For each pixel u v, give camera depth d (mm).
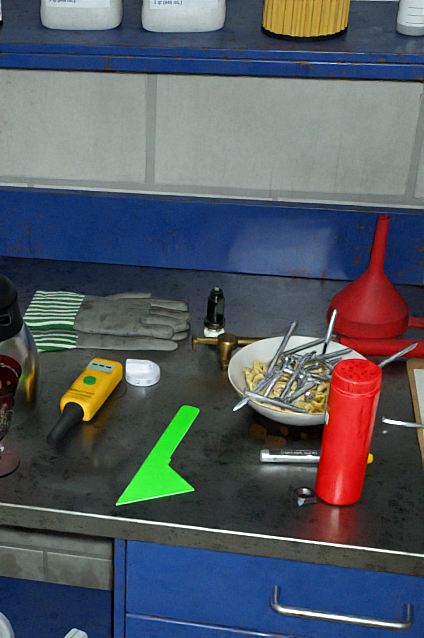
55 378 1635
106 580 2412
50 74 1774
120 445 1499
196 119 1760
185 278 1852
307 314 1740
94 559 2384
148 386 1606
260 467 1446
